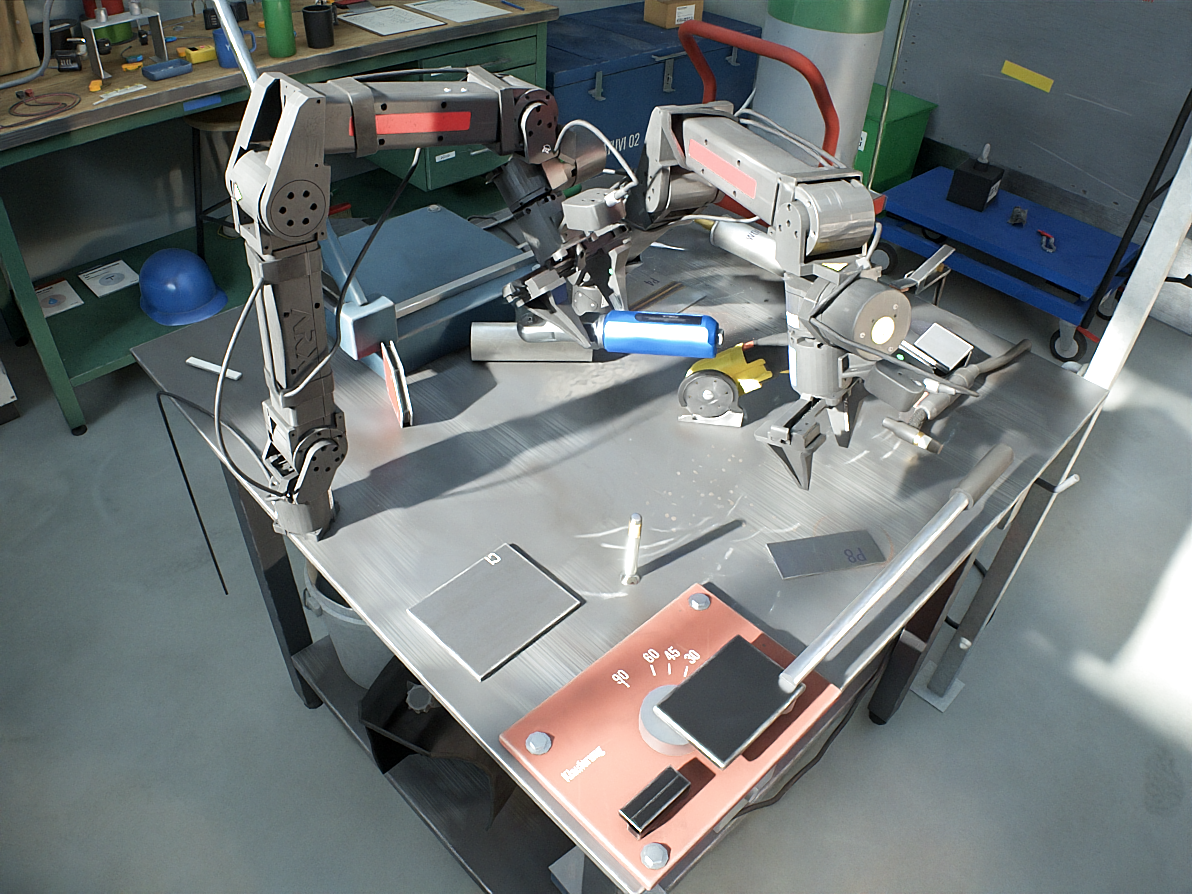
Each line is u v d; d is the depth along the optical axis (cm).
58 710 162.7
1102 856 150.0
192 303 240.4
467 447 102.2
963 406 113.7
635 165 346.1
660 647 80.0
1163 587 203.4
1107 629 192.7
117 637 177.6
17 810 145.7
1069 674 182.5
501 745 72.7
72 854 140.7
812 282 74.2
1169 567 208.8
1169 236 108.3
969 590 200.7
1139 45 268.0
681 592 86.8
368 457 100.0
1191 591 202.6
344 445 86.0
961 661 168.3
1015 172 319.8
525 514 94.2
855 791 160.1
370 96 68.2
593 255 90.4
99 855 141.2
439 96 73.0
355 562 87.6
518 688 77.2
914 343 122.1
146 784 152.6
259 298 71.5
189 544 199.5
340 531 90.8
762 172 75.2
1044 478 138.0
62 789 150.0
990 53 306.4
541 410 108.4
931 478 102.1
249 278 260.1
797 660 75.1
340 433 84.8
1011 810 157.4
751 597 86.7
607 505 95.9
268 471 97.3
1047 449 107.5
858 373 75.7
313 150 65.9
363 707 114.2
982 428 110.2
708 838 132.0
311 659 153.8
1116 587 203.0
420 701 112.2
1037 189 316.3
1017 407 114.2
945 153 337.3
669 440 105.1
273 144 65.4
